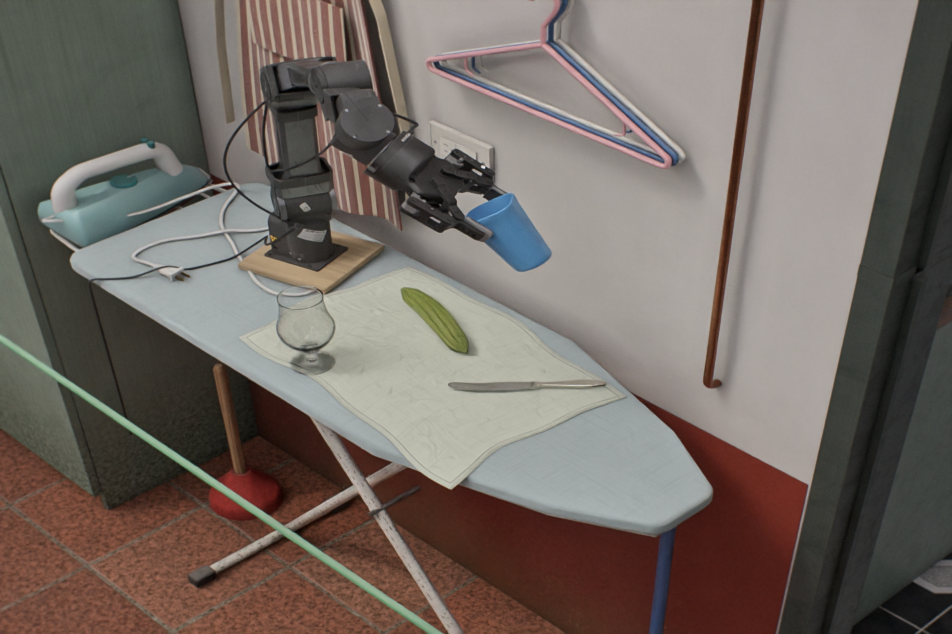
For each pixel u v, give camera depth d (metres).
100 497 3.166
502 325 2.290
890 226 1.738
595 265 2.161
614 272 2.140
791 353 1.983
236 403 3.205
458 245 2.369
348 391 2.169
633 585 2.592
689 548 2.408
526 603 2.903
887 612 2.895
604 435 2.091
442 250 2.408
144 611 2.916
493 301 2.342
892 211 1.723
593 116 1.983
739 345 2.046
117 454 3.053
